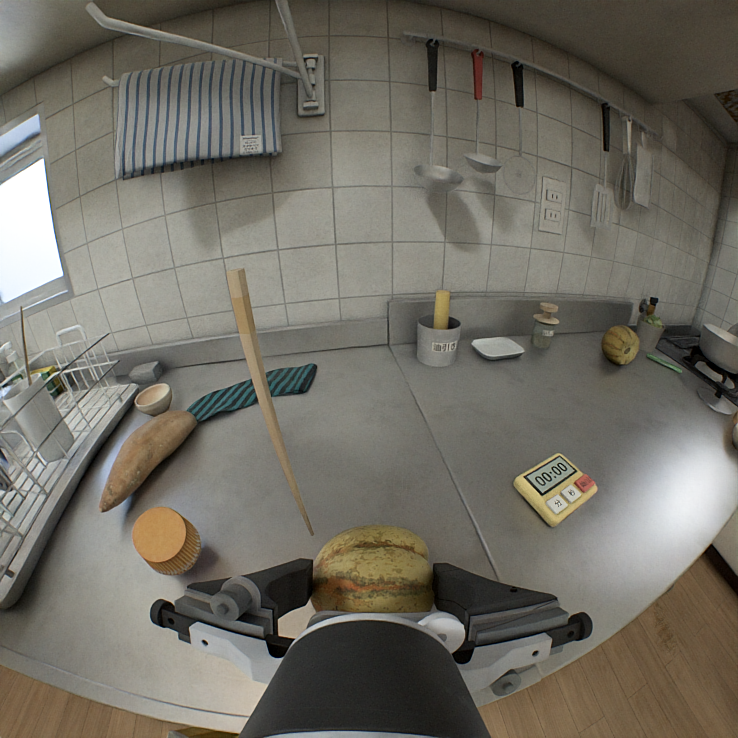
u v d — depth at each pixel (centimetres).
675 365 50.7
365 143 39.7
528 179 46.0
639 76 25.1
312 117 35.7
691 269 64.0
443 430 37.0
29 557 12.6
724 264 56.4
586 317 64.7
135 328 48.4
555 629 6.8
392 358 54.8
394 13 24.5
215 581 9.8
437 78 33.6
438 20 25.7
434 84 31.2
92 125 23.9
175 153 26.7
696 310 75.9
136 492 26.2
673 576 14.0
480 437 35.4
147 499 25.7
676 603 50.3
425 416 39.7
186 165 30.8
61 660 7.4
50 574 13.4
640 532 19.7
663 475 25.1
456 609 11.9
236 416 40.0
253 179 39.8
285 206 43.6
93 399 42.5
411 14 24.8
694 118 32.3
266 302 52.1
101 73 18.5
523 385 45.6
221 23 20.5
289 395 44.7
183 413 34.8
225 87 24.2
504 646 6.5
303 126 36.4
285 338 55.4
